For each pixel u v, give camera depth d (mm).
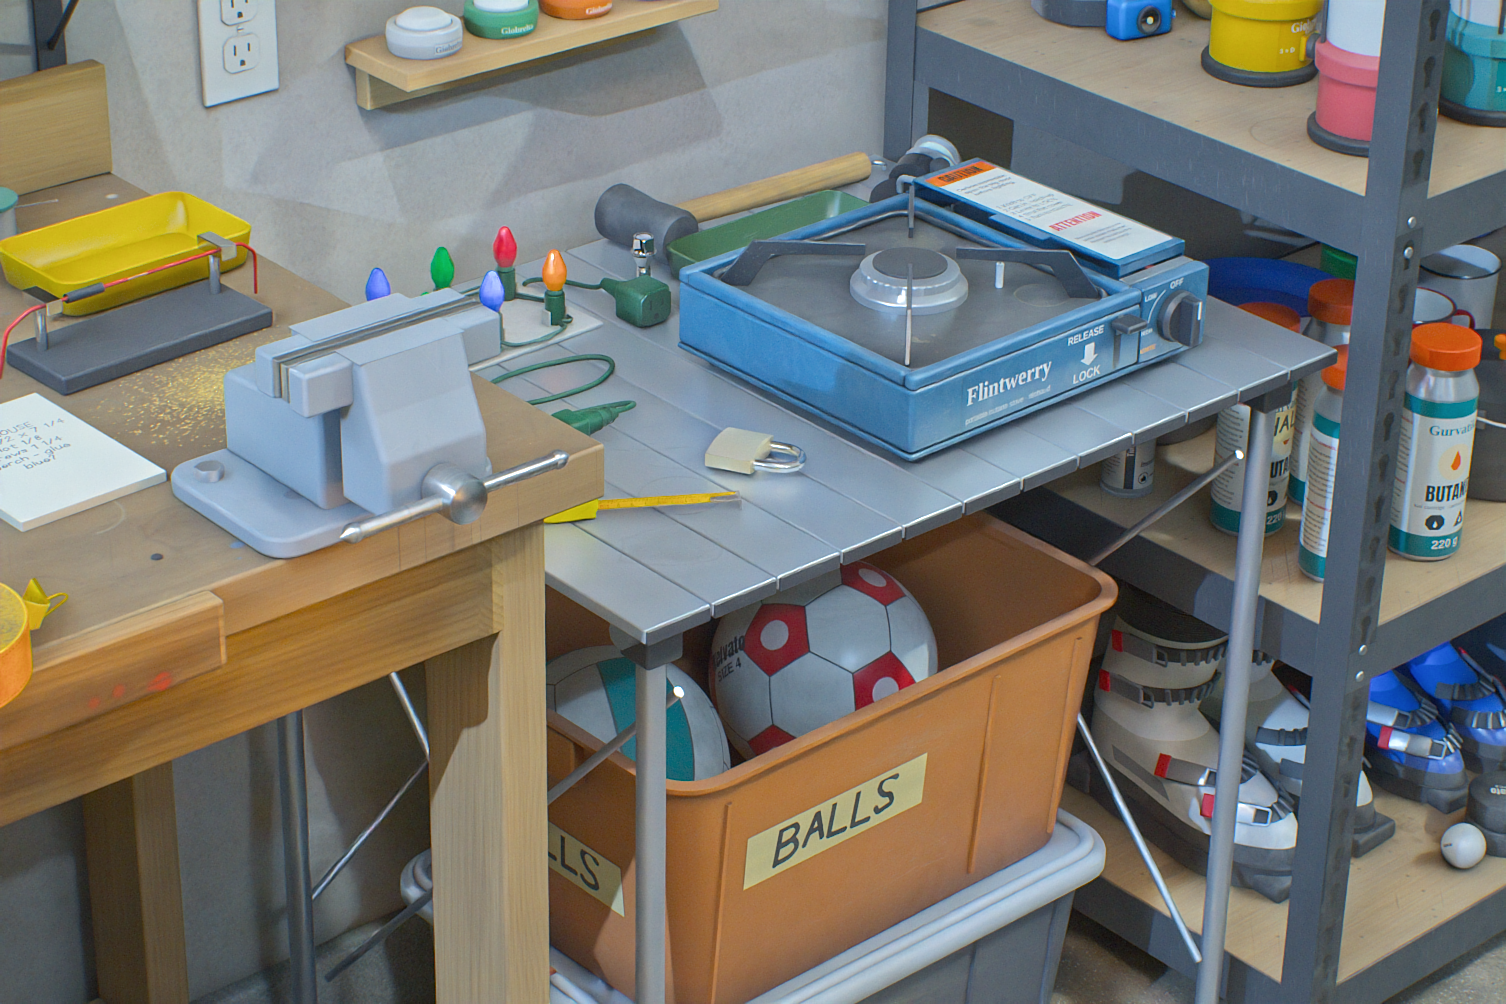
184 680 1936
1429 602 2902
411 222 2796
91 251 2370
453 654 2219
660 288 2736
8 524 2011
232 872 2921
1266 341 2738
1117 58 2970
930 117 3180
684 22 2923
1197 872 3188
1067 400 2631
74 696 1886
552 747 2637
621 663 2787
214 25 2586
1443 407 2898
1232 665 2857
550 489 2106
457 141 2798
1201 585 2957
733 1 2954
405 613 2102
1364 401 2743
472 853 2275
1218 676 3193
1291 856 3151
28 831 2752
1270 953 3075
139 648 1905
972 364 2509
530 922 2283
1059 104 2919
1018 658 2777
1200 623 3105
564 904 2746
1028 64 2952
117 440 2115
